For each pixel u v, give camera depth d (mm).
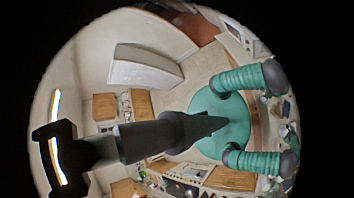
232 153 299
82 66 672
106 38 418
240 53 253
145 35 671
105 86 1768
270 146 304
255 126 663
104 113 2050
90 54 546
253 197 399
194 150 2042
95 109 1854
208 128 135
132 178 2689
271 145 294
